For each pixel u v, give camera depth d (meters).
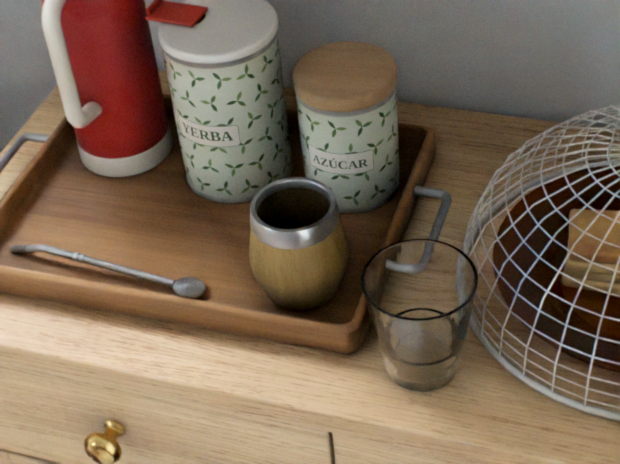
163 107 1.139
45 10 0.986
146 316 0.997
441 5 1.137
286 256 0.939
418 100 1.218
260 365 0.954
